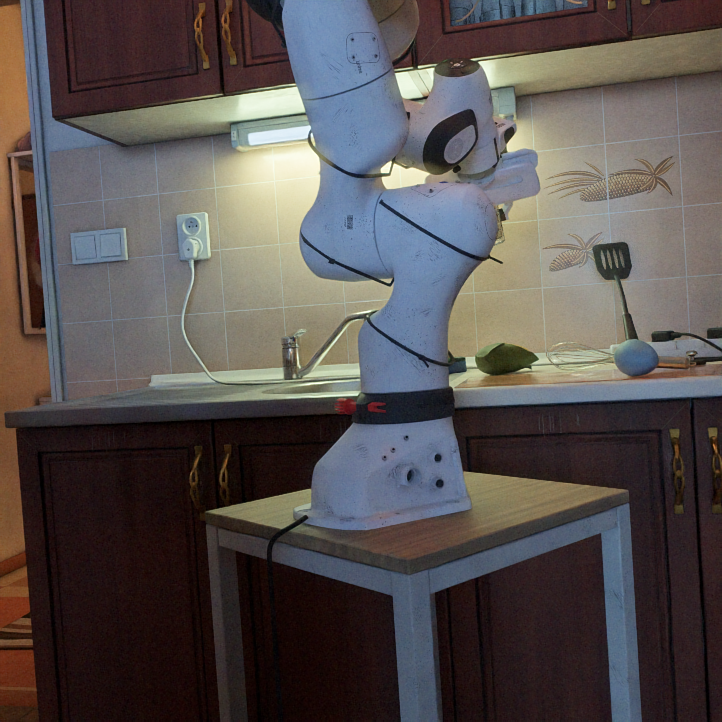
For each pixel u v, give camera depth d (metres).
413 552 0.816
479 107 1.295
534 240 1.908
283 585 1.487
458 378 1.631
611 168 1.863
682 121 1.825
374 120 0.927
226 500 1.467
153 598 1.546
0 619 3.059
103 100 1.795
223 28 1.691
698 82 1.814
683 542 1.324
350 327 2.015
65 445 1.567
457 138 1.269
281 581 1.488
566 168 1.884
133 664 1.562
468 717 1.416
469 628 1.408
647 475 1.338
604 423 1.343
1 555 3.675
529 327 1.919
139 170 2.122
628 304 1.867
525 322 1.921
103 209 2.149
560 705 1.386
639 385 1.302
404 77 1.701
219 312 2.090
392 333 0.998
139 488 1.543
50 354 2.196
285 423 1.466
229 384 2.026
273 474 1.482
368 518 0.936
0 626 2.980
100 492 1.561
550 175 1.893
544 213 1.900
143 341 2.141
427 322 1.000
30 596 1.598
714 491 1.310
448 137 1.255
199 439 1.504
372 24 0.905
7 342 3.798
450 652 1.422
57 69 1.816
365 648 1.458
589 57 1.651
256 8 0.966
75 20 1.808
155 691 1.554
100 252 2.146
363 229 1.004
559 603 1.378
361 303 2.006
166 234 2.113
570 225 1.888
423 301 0.991
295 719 1.493
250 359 2.077
